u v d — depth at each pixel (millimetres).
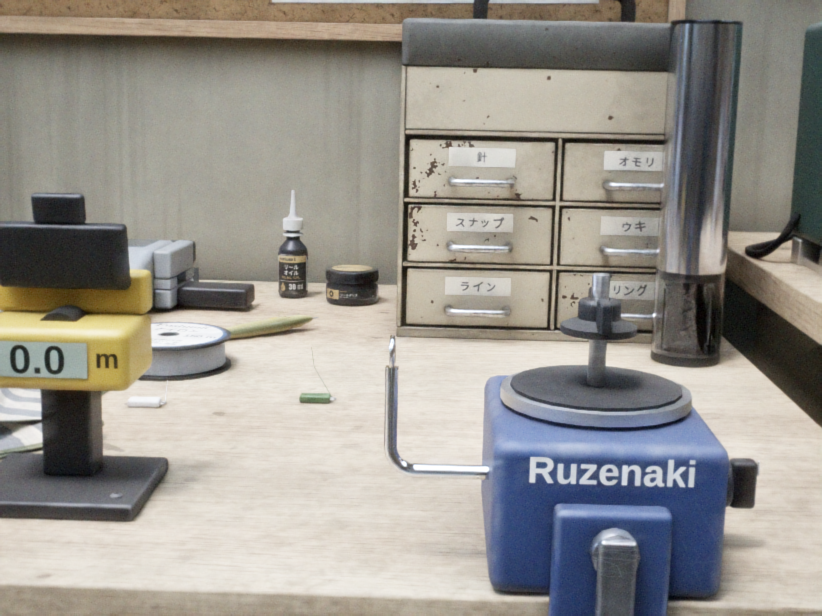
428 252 894
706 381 792
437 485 577
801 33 1091
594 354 491
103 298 550
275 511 538
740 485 495
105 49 1110
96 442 559
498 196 885
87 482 547
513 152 878
